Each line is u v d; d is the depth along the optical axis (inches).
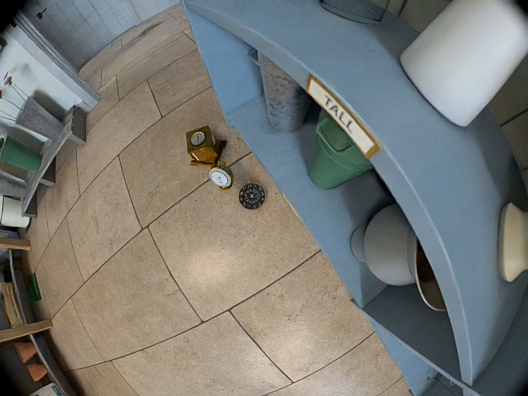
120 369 19.36
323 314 22.61
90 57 38.34
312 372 20.58
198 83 30.36
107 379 18.05
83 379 16.42
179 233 25.02
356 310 22.53
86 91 25.89
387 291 18.41
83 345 19.63
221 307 23.00
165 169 26.93
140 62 33.72
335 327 22.13
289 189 21.93
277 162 22.58
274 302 23.12
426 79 4.08
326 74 4.79
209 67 15.41
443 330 7.60
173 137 28.02
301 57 4.96
